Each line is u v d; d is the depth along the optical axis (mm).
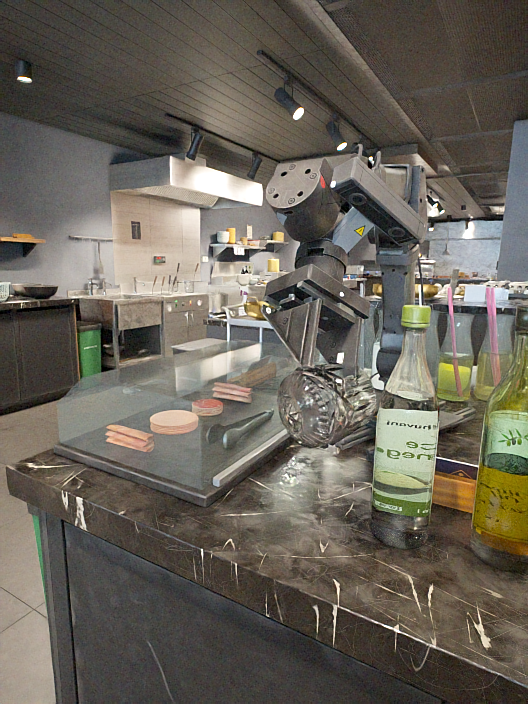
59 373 3934
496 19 2314
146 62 2869
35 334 3697
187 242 6144
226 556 499
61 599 747
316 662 494
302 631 456
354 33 2616
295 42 2586
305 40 2562
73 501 629
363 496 632
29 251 4119
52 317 3815
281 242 7959
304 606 449
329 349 497
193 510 591
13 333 3535
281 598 463
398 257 746
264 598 475
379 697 460
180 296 5088
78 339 4158
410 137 4482
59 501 648
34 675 1329
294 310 467
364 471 709
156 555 555
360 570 479
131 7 2253
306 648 498
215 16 2324
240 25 2409
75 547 705
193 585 577
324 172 450
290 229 477
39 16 2344
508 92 3421
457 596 443
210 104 3618
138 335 5156
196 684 607
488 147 4812
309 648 496
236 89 3297
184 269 6152
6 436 3131
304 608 450
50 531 730
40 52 2748
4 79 3164
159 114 3876
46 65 2929
